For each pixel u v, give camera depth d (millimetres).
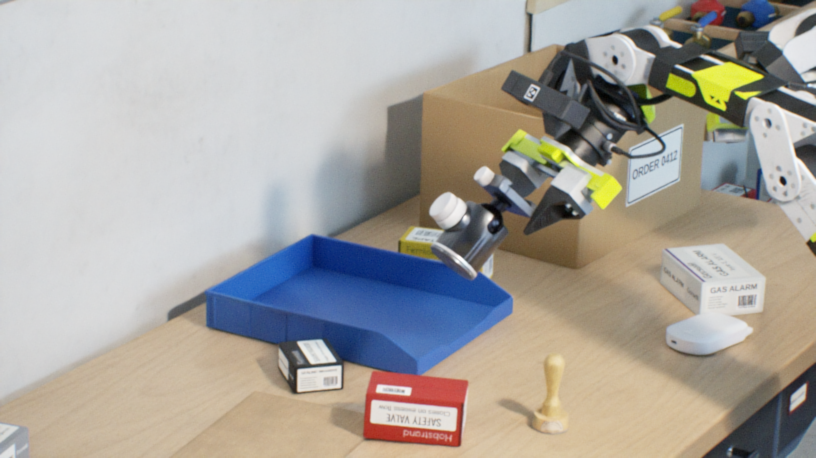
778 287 3154
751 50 2842
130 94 2858
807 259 3259
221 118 3035
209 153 3028
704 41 3915
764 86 2550
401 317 3001
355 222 3378
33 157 2722
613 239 3261
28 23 2666
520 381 2834
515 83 2661
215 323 2956
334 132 3280
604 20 3900
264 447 2630
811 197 2497
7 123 2669
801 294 3132
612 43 2627
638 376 2858
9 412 2709
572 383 2833
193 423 2695
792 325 3027
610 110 2663
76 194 2806
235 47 3030
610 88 2651
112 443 2639
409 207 3418
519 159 2698
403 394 2645
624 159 3237
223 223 3088
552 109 2595
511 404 2770
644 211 3318
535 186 2709
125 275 2924
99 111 2812
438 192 3296
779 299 3113
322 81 3226
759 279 3046
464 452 2642
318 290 3082
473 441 2670
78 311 2855
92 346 2894
